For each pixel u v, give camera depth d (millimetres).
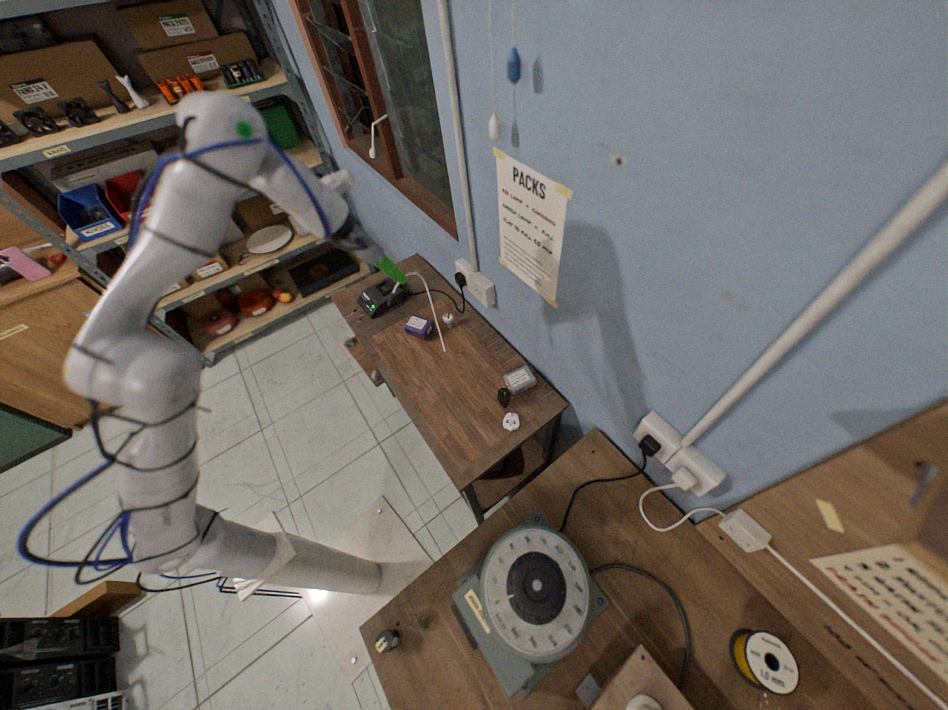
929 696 551
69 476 1900
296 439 1957
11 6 1135
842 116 323
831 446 492
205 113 383
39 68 1402
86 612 1489
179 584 1571
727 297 504
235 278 2051
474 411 1100
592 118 533
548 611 614
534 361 1179
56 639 1271
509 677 620
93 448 1991
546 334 1011
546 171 671
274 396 2132
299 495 1774
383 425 1979
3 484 1893
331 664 1381
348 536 1639
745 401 571
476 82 703
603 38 460
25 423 1845
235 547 756
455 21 663
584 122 548
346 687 1339
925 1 259
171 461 494
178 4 1524
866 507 476
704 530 830
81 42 1422
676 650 729
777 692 641
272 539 885
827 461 490
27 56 1370
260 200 2153
